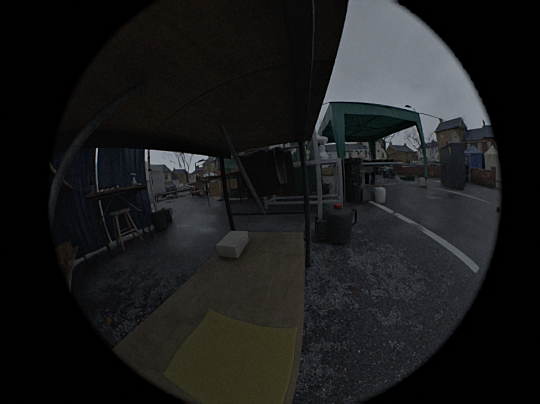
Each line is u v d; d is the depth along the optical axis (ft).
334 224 2.514
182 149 1.166
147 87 0.265
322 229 2.710
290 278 1.052
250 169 2.460
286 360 0.282
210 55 0.273
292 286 0.944
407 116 5.267
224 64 0.353
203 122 0.889
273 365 0.250
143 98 0.314
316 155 2.627
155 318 0.373
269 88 0.611
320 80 0.526
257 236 2.073
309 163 5.082
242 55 0.321
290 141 1.999
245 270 1.222
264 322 0.593
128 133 0.496
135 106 0.323
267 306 0.745
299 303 0.743
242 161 2.426
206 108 0.695
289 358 0.294
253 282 1.034
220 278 1.077
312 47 0.223
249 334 0.484
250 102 0.749
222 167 2.031
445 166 4.116
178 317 0.494
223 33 0.178
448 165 3.560
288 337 0.454
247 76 0.475
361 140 14.950
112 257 1.371
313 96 0.712
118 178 2.640
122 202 2.838
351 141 15.369
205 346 0.322
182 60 0.236
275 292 0.893
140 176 3.858
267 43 0.269
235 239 1.640
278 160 2.362
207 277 1.072
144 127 0.571
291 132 1.536
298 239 1.820
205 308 0.669
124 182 2.971
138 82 0.196
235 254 1.452
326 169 40.796
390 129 9.683
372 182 10.621
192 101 0.562
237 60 0.347
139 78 0.180
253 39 0.240
